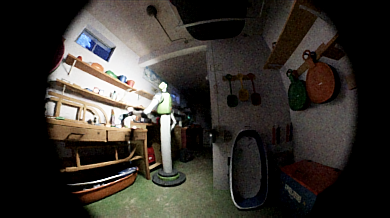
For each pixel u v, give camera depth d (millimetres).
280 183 531
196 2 539
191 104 5441
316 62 346
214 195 809
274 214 326
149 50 1608
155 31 1193
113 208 316
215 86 1179
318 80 374
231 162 838
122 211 335
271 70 1099
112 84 1116
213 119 1135
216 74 1247
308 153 534
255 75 1135
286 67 888
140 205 499
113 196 461
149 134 1806
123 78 1201
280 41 596
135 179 968
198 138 4389
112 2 427
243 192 711
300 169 427
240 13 628
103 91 893
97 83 850
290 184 398
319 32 252
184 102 4422
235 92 1147
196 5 571
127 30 988
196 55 1950
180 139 2610
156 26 1099
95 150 721
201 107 5330
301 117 714
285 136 895
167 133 1315
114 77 1040
